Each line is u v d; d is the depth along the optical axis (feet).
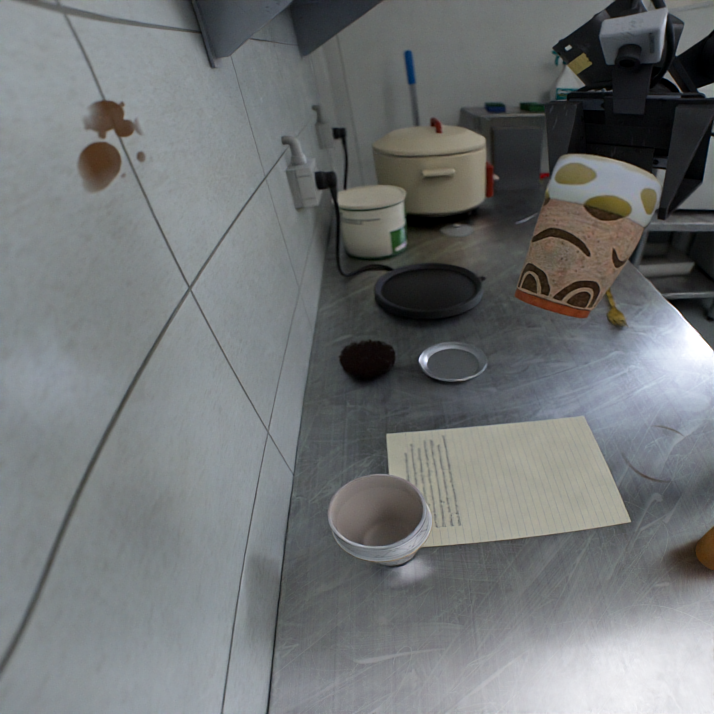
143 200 0.787
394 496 1.294
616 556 1.216
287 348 1.799
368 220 2.735
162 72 0.834
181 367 0.903
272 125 1.849
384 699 0.965
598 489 1.424
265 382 1.463
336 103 5.173
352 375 2.061
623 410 1.692
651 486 1.395
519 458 1.582
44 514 0.472
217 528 0.956
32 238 0.502
